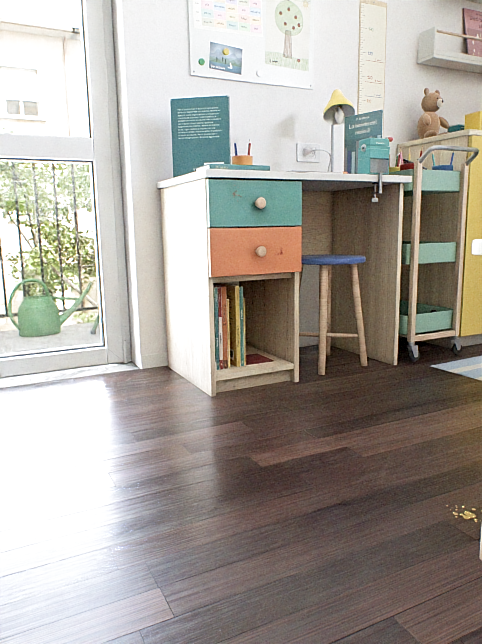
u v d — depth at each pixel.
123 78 1.898
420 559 0.855
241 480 1.134
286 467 1.191
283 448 1.294
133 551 0.891
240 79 2.059
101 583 0.812
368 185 1.999
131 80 1.885
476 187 2.140
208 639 0.697
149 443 1.340
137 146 1.930
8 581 0.821
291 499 1.051
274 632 0.707
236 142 2.101
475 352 2.219
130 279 2.079
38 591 0.797
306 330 2.391
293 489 1.091
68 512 1.018
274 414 1.530
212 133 1.839
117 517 0.997
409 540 0.907
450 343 2.294
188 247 1.760
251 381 1.795
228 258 1.633
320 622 0.723
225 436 1.375
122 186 2.055
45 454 1.286
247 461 1.225
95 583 0.812
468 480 1.114
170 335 2.022
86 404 1.651
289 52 2.135
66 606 0.763
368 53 2.308
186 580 0.815
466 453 1.245
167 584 0.807
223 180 1.586
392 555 0.866
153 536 0.933
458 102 2.593
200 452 1.280
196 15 1.944
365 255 2.126
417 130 2.410
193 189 1.671
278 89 2.148
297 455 1.253
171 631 0.712
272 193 1.667
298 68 2.164
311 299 2.378
